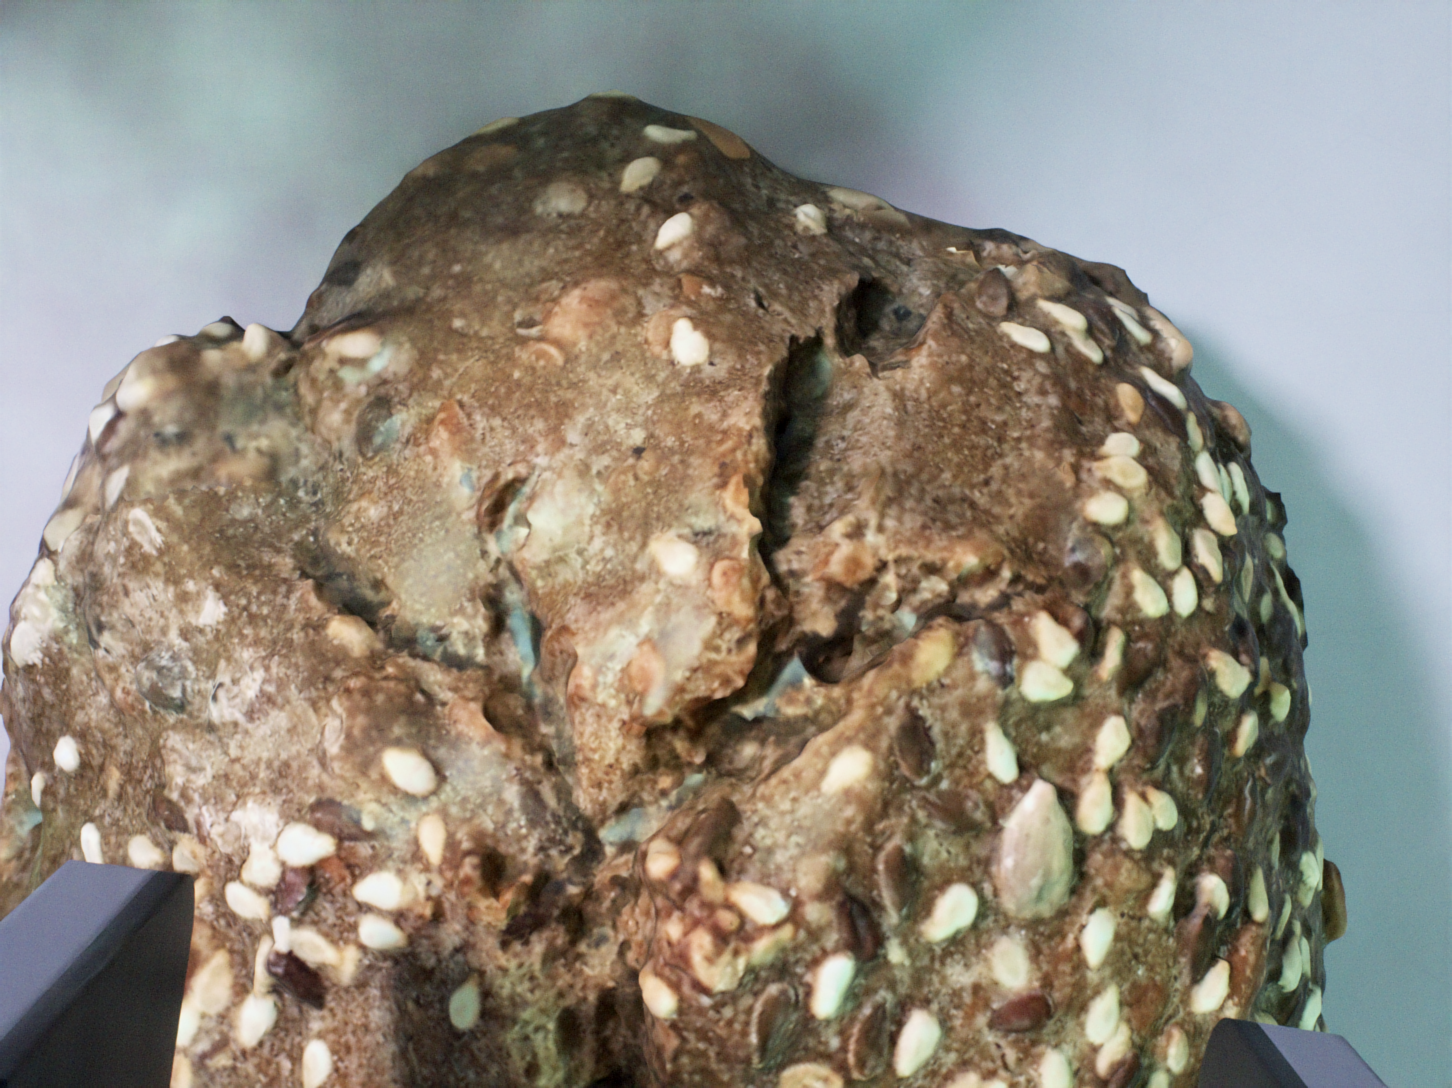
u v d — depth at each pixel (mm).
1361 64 186
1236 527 167
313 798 153
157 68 178
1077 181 185
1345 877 197
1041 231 186
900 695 149
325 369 166
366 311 168
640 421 156
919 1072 152
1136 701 157
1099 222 186
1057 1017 155
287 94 179
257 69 179
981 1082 153
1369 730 195
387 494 160
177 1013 135
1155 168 186
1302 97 186
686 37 181
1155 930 159
